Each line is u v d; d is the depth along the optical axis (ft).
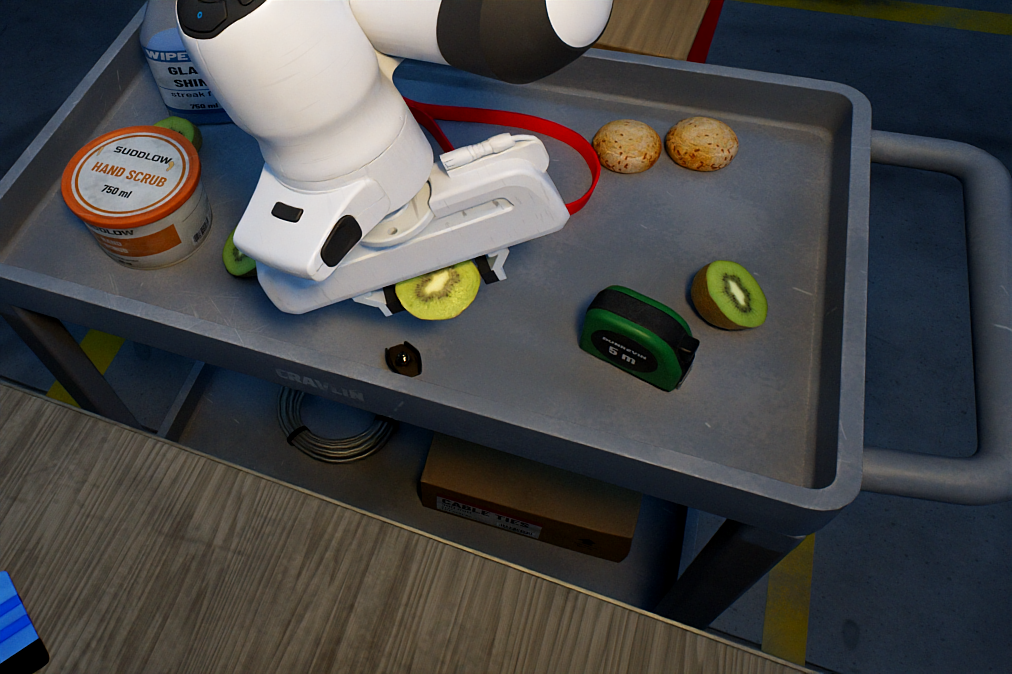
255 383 4.632
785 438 2.121
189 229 2.638
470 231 1.896
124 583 2.050
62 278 2.740
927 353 4.715
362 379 2.183
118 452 2.271
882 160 2.521
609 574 3.794
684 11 3.123
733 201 2.601
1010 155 5.493
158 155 2.636
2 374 5.393
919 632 3.877
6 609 2.028
